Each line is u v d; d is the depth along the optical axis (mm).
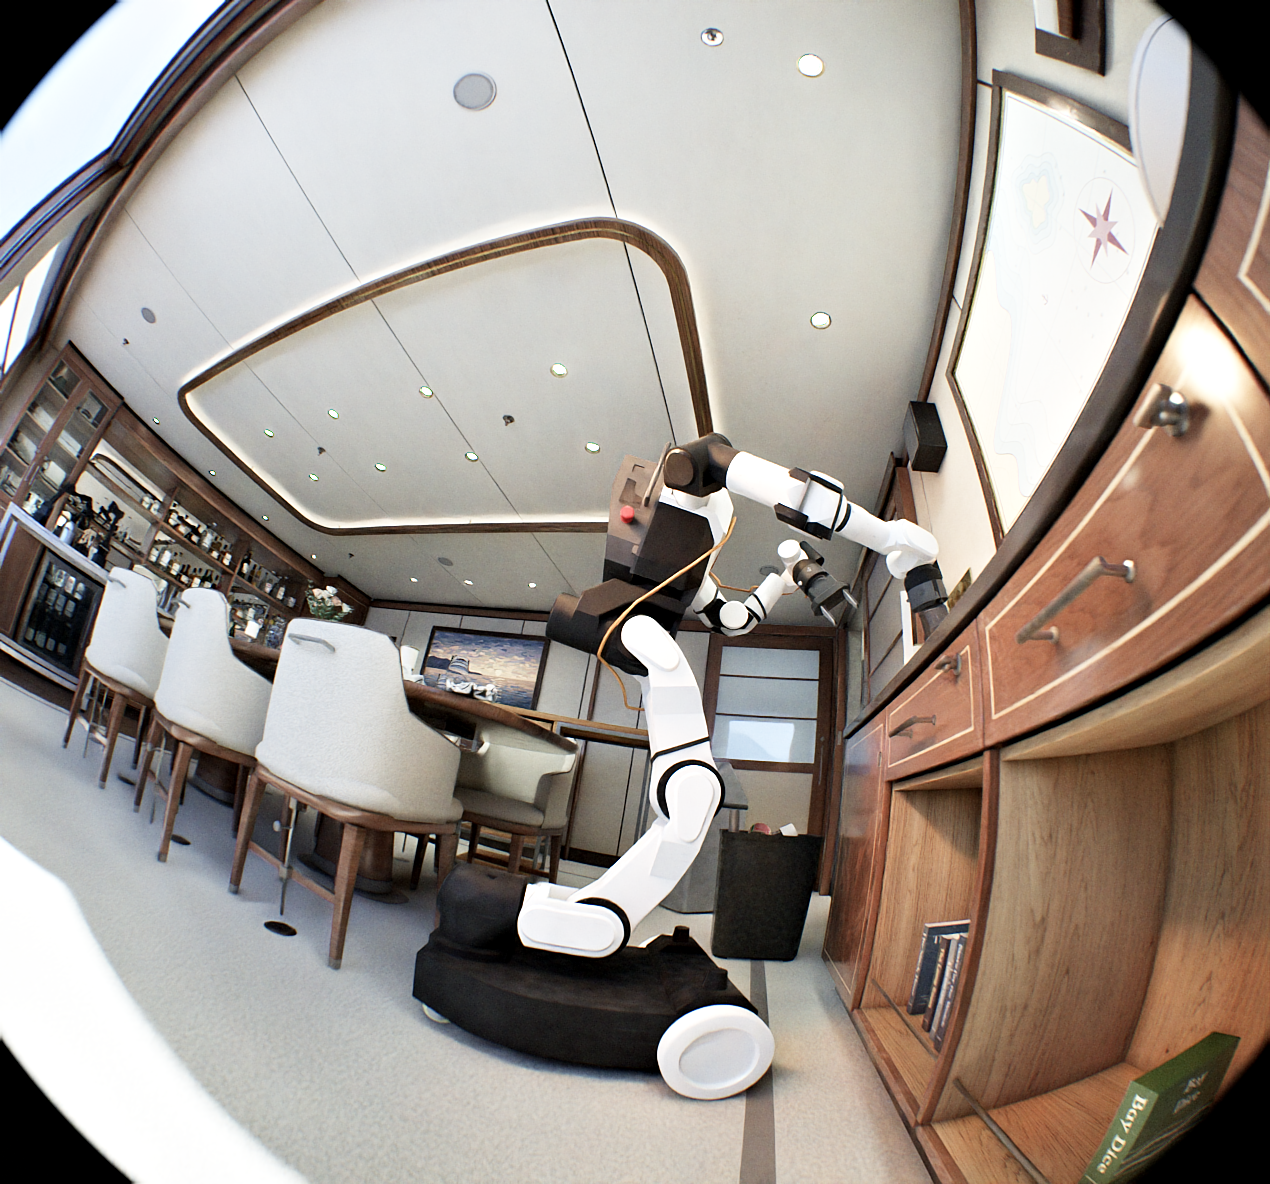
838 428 2016
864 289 1371
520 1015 604
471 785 2053
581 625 1089
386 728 990
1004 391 933
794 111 862
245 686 1084
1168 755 363
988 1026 300
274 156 931
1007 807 427
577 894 905
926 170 902
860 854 988
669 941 994
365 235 1343
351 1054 427
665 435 2270
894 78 667
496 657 4491
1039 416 778
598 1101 483
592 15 647
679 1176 291
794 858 1531
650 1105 484
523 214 1304
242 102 663
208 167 860
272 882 1044
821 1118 411
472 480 2823
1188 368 137
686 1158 335
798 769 3476
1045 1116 154
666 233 1336
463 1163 260
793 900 1466
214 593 1055
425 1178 208
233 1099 185
